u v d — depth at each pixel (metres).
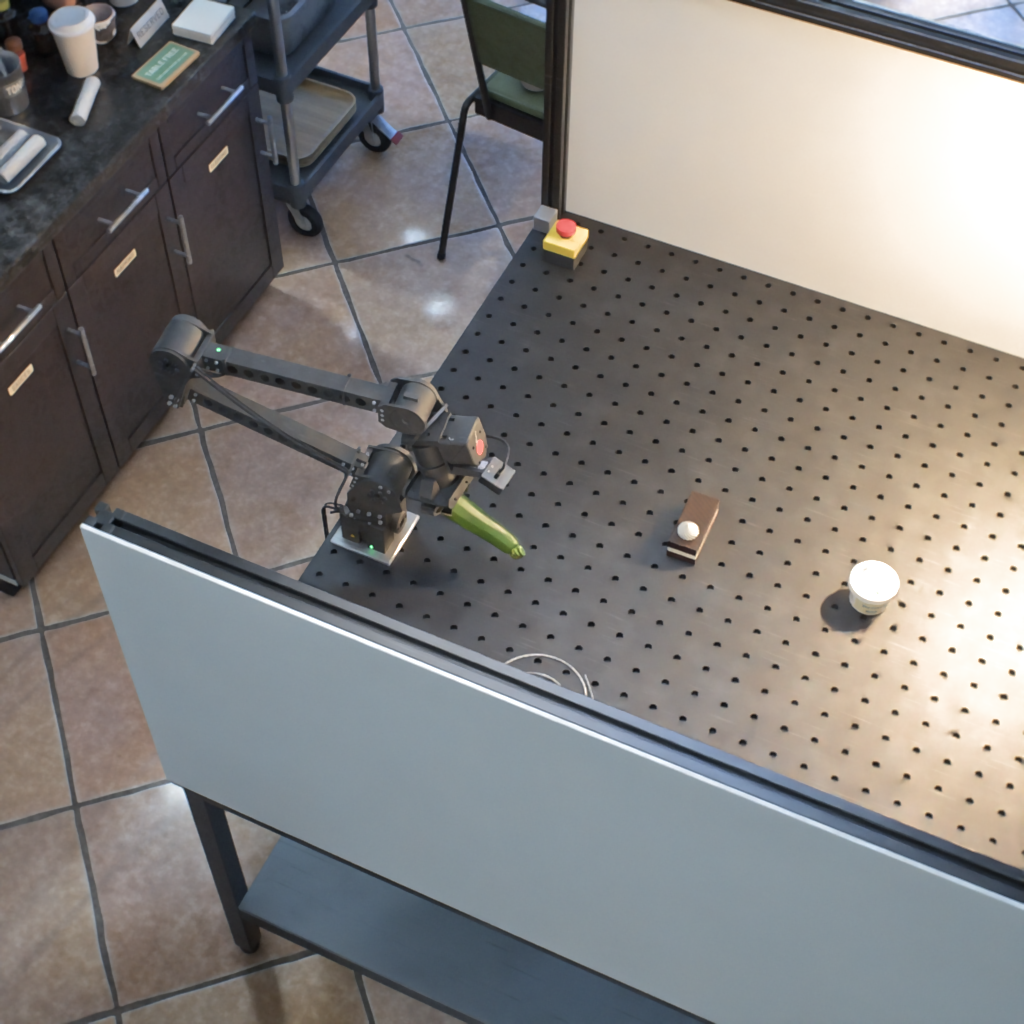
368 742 2.103
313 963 3.079
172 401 2.640
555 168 3.188
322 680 2.027
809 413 2.990
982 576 2.769
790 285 3.191
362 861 2.424
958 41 2.603
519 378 3.040
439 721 1.970
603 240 3.266
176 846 3.224
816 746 2.570
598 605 2.732
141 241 3.440
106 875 3.185
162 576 2.008
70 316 3.286
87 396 3.456
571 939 2.297
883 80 2.758
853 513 2.851
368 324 4.091
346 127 4.298
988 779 2.534
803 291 3.181
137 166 3.321
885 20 2.635
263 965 3.078
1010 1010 1.885
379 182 4.413
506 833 2.126
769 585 2.757
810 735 2.582
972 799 2.514
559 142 3.133
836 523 2.837
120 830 3.245
